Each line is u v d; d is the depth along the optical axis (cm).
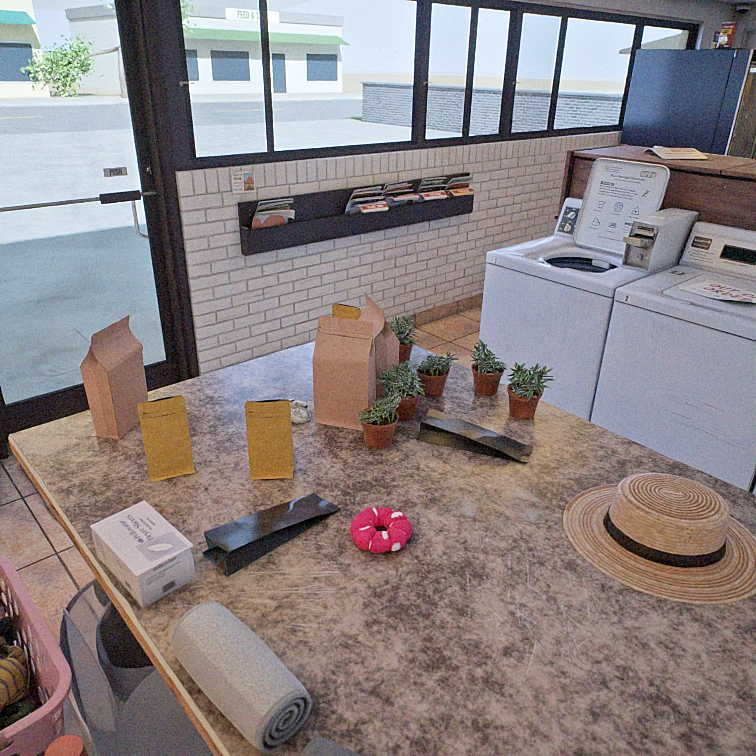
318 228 355.9
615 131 545.6
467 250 462.7
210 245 323.1
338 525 118.9
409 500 126.1
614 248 297.7
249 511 122.0
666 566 109.6
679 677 90.6
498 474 134.8
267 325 364.5
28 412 306.2
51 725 110.0
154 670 135.7
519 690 88.2
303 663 91.4
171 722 135.0
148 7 267.9
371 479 132.2
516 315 289.7
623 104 546.6
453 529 118.5
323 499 125.7
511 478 133.6
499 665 91.8
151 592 99.8
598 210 302.0
